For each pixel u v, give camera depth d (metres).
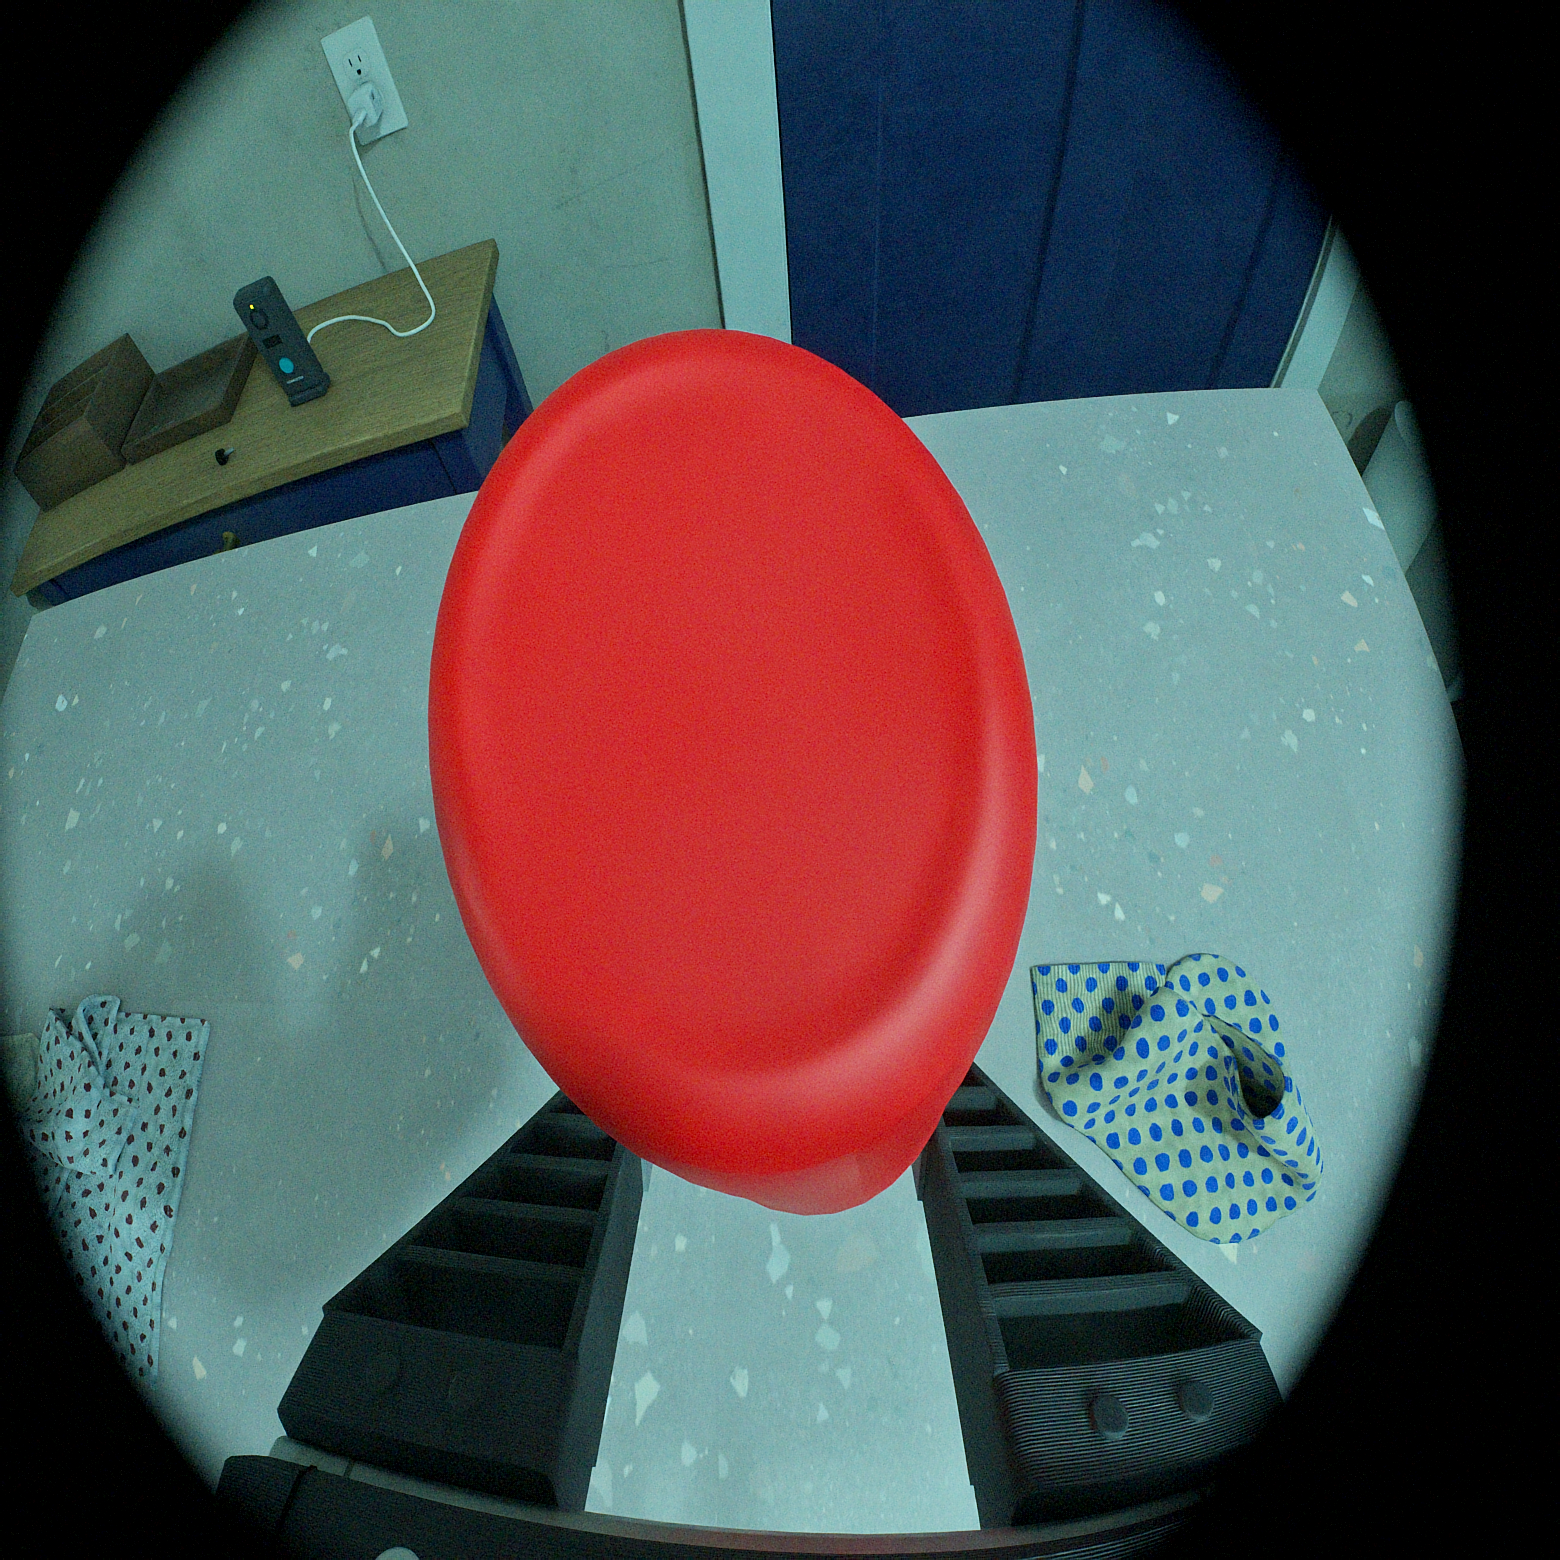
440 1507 0.058
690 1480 0.351
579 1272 0.086
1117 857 0.444
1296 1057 0.376
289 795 0.580
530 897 0.051
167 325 0.877
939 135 0.811
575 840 0.052
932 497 0.054
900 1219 0.387
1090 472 0.571
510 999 0.050
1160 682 0.486
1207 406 0.581
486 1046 0.467
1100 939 0.427
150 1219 0.440
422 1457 0.067
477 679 0.056
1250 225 0.873
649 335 0.994
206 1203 0.451
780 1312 0.378
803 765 0.051
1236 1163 0.357
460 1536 0.056
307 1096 0.472
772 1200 0.055
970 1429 0.079
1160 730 0.472
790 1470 0.346
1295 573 0.501
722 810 0.051
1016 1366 0.082
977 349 1.049
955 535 0.053
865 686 0.052
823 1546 0.062
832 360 1.043
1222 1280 0.340
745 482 0.058
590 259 0.902
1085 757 0.475
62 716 0.687
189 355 0.920
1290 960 0.398
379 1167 0.445
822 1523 0.333
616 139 0.791
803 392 0.058
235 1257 0.433
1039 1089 0.400
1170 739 0.469
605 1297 0.090
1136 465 0.567
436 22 0.670
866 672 0.052
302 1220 0.438
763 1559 0.055
